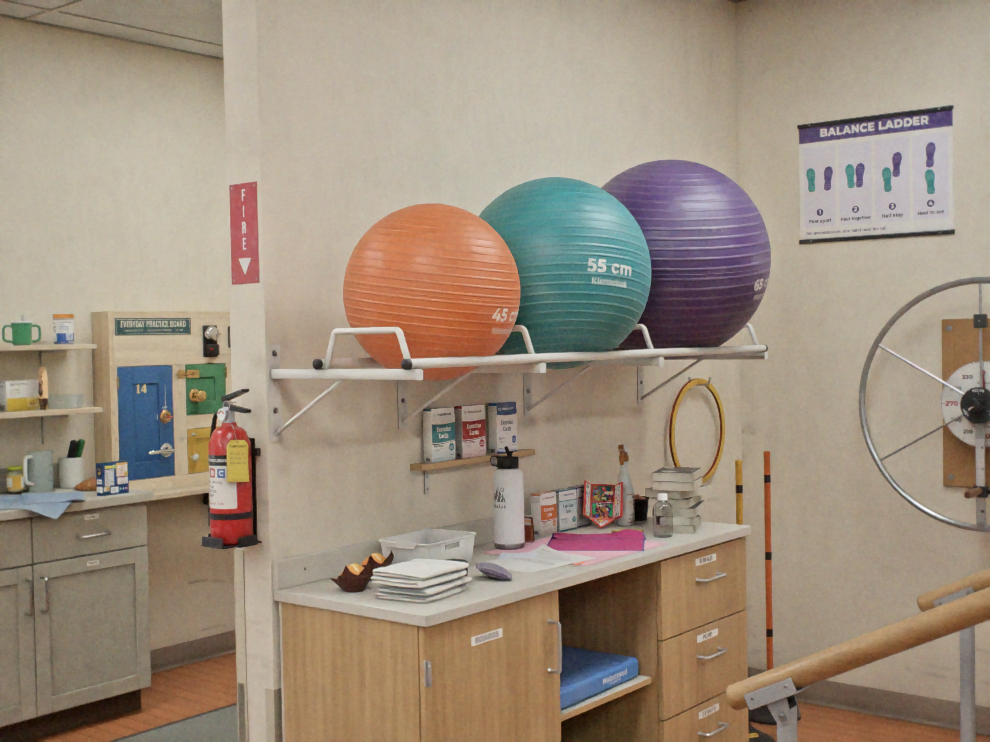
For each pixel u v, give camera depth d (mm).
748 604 5208
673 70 4782
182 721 4948
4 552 4598
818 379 4982
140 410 5511
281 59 3258
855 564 4908
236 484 3169
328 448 3387
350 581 3153
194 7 5078
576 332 3408
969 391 4474
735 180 5163
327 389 3104
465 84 3831
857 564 4903
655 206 3820
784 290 5062
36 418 5257
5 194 5149
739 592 4102
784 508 5092
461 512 3816
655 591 3738
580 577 3375
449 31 3774
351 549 3426
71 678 4821
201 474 5759
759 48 5098
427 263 2985
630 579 3792
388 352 3073
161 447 5582
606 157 4428
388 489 3568
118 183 5567
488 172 3917
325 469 3379
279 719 3248
